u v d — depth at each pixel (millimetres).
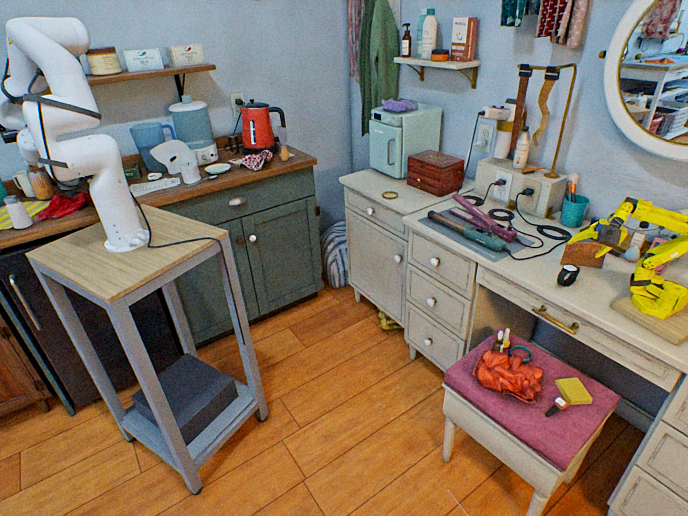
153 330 1786
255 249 1937
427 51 1708
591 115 1364
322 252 2445
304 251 2125
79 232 1273
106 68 1576
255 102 1925
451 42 1723
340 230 2516
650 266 977
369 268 2018
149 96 1831
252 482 1473
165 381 1570
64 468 1545
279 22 2023
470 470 1476
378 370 1900
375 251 1919
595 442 1545
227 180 1691
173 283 1602
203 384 1550
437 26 1754
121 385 1806
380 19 1863
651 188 1288
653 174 1271
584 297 1099
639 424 1575
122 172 1100
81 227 1509
